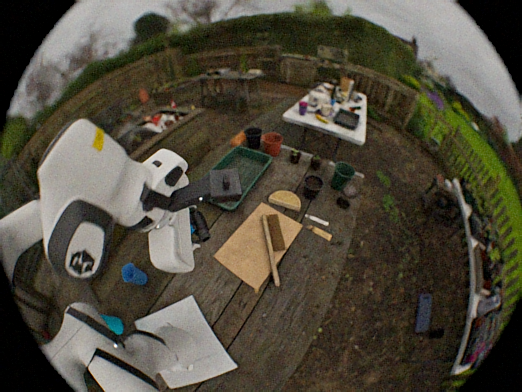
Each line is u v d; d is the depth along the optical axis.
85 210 0.094
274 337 0.408
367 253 1.357
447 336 0.549
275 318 0.450
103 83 3.019
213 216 0.692
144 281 0.475
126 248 1.336
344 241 0.617
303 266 0.562
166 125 1.701
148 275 0.511
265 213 0.698
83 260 0.090
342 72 3.337
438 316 0.773
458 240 1.273
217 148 2.333
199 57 5.116
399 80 4.855
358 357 0.771
